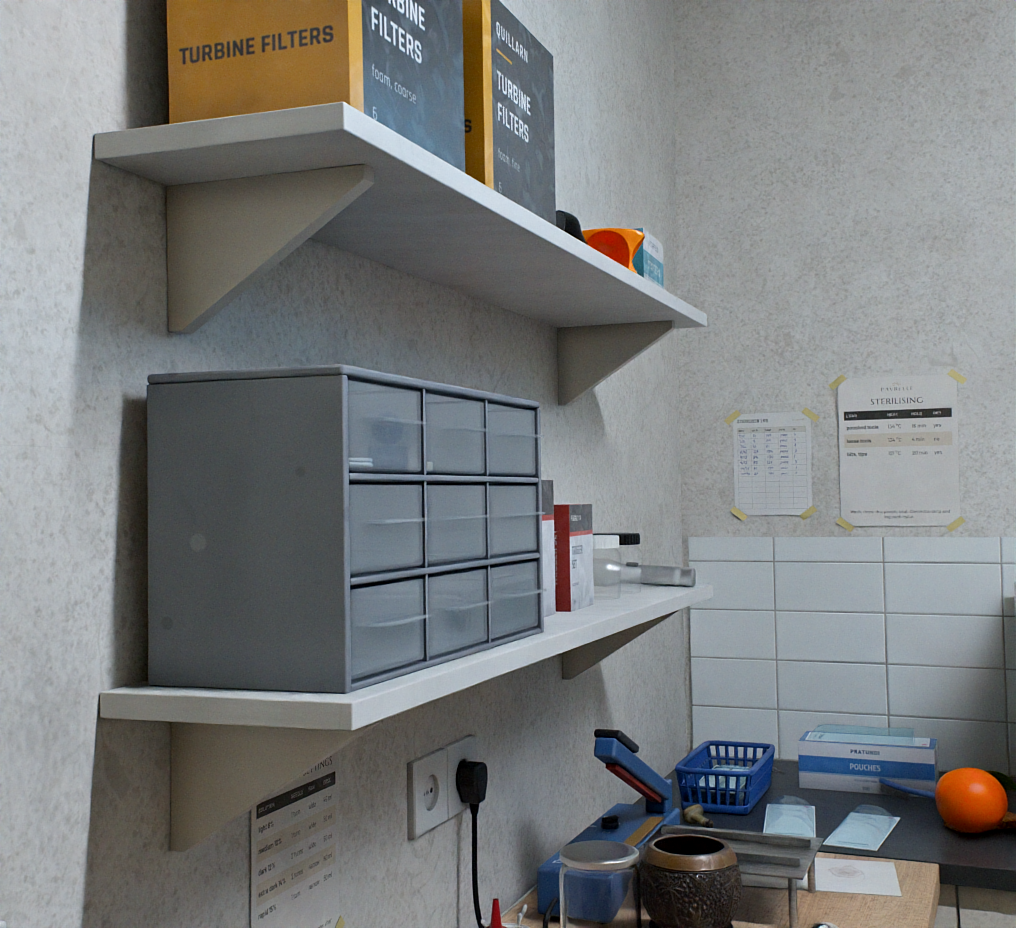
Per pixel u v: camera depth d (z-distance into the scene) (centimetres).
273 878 111.1
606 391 208.0
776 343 247.8
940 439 236.4
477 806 146.6
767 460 247.6
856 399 241.8
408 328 139.1
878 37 242.2
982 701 232.6
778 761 243.5
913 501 237.9
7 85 84.4
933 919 162.0
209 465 91.4
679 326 186.0
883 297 240.8
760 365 248.8
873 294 241.5
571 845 142.4
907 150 239.9
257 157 91.4
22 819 84.0
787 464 246.2
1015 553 231.0
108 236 93.1
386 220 112.3
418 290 141.8
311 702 84.8
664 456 242.4
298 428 88.8
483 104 112.7
